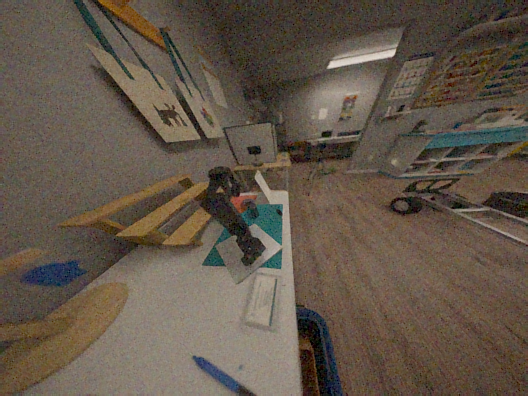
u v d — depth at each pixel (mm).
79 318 244
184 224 416
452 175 1837
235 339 207
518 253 805
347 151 3476
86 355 208
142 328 232
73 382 185
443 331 551
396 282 734
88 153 358
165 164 586
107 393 174
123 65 411
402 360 496
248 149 1182
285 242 376
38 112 288
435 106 1536
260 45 1260
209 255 361
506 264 757
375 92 2730
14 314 252
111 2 413
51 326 216
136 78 447
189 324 230
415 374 467
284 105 3035
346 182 2056
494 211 868
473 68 1254
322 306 671
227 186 259
